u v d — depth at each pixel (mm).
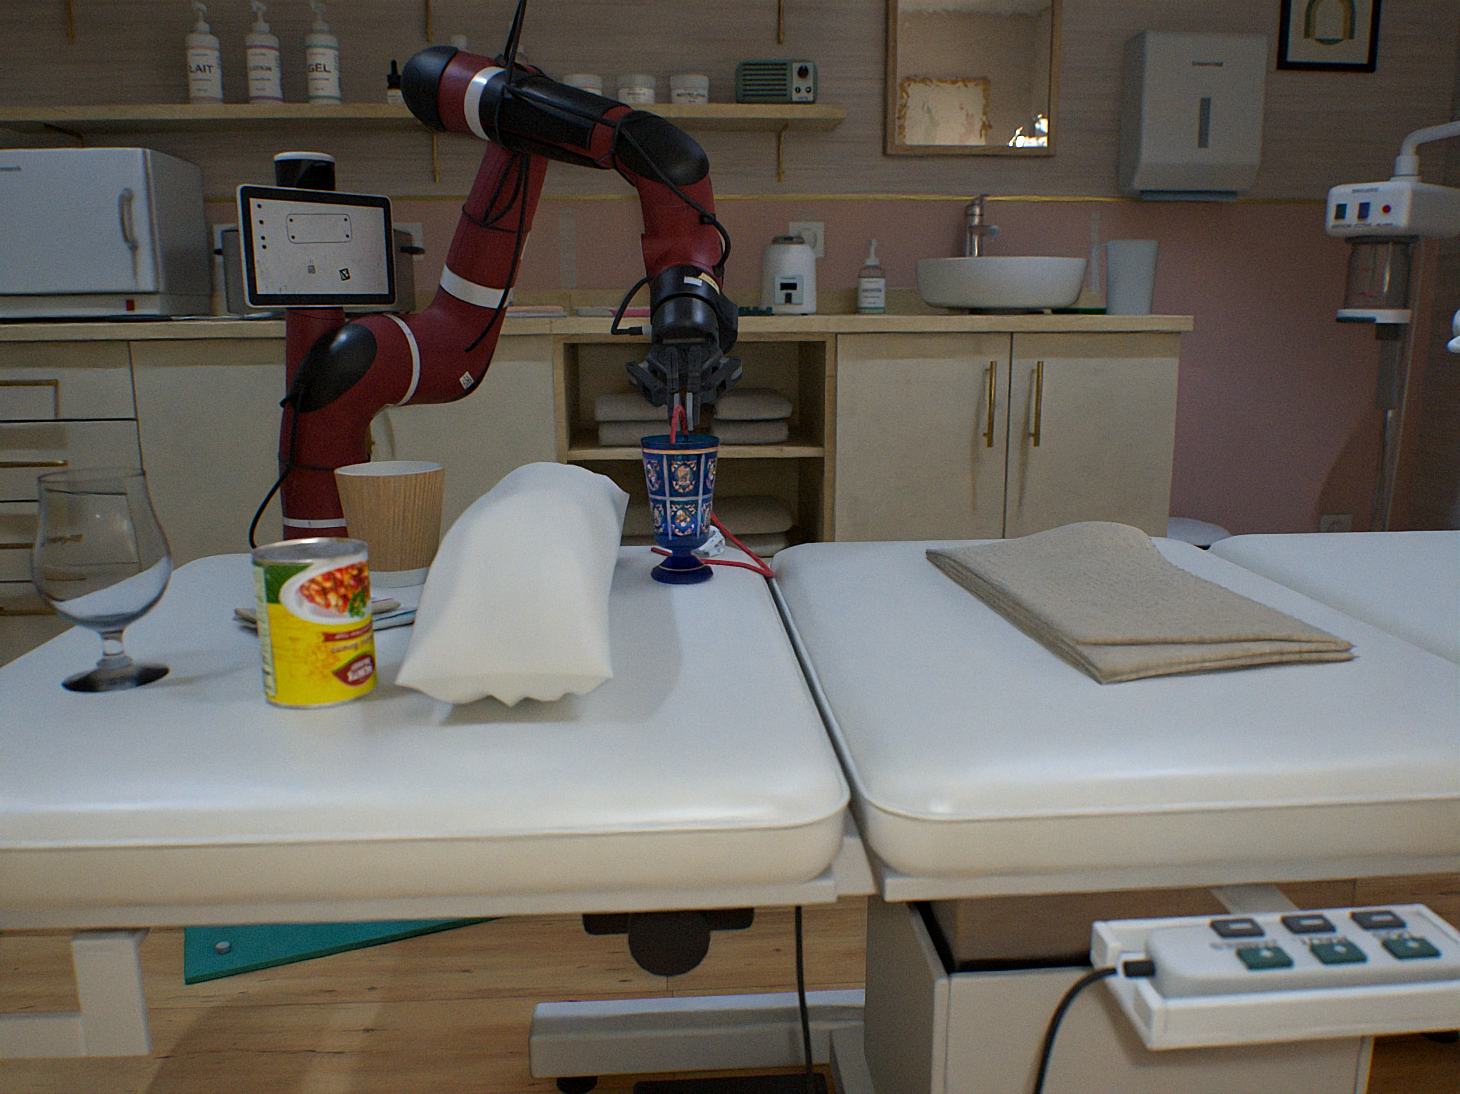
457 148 2595
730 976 1554
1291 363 2829
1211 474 2873
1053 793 674
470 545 765
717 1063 1310
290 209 1598
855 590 1091
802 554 1259
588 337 2249
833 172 2663
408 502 1086
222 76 2529
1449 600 1040
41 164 2228
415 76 1459
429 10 2523
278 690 774
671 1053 1304
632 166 1295
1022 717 753
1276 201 2742
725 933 1661
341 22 2523
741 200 2660
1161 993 633
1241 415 2847
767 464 2771
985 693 800
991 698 790
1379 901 1728
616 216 2648
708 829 655
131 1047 738
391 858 649
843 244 2696
